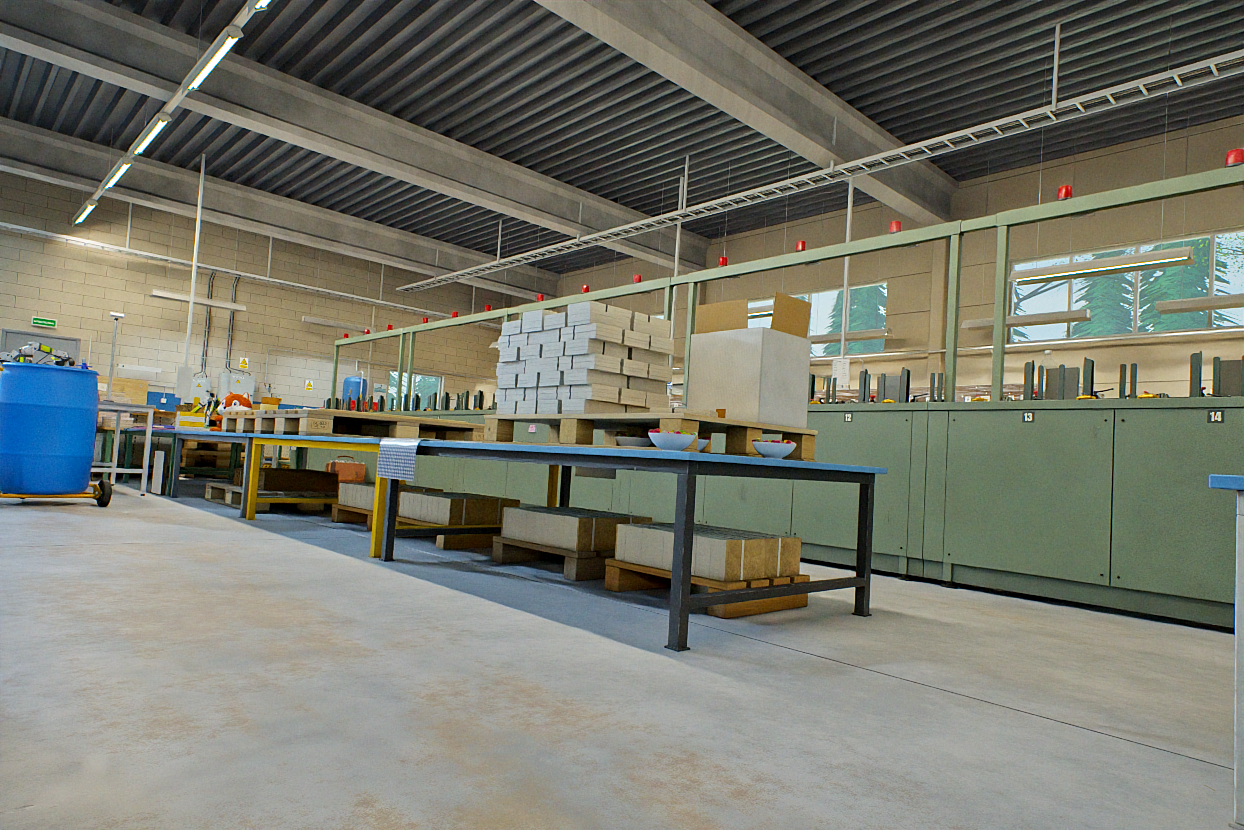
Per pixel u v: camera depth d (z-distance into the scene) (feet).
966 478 11.763
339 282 54.448
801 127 27.584
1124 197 11.891
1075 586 10.610
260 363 50.800
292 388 52.229
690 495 6.804
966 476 11.765
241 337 49.988
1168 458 9.923
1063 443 10.821
